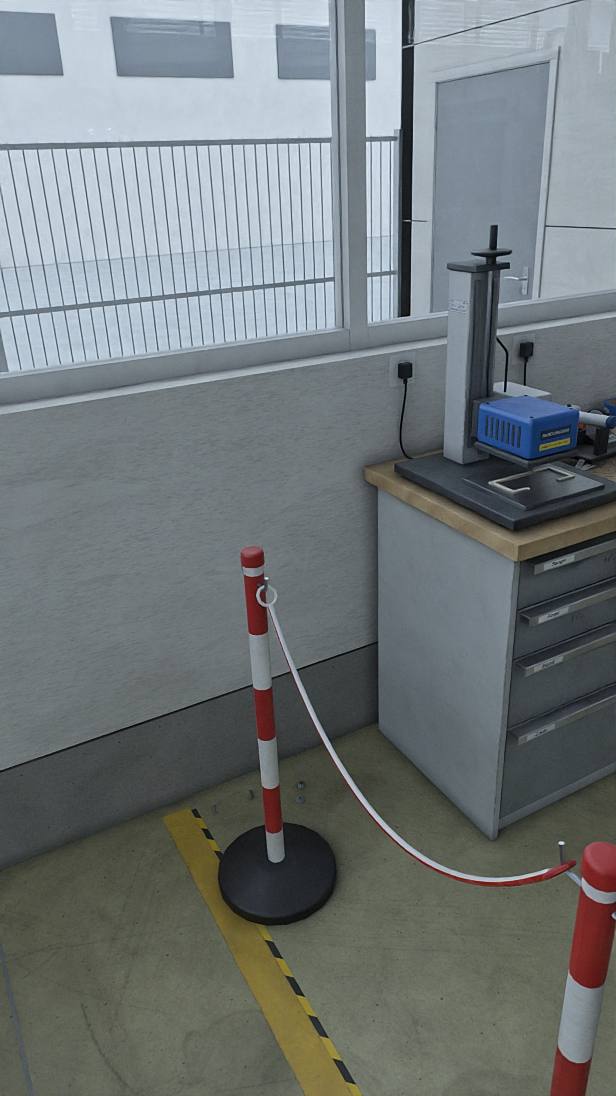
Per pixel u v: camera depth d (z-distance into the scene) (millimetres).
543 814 2124
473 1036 1587
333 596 2234
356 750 2391
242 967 1746
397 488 1984
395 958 1752
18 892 1958
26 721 1906
